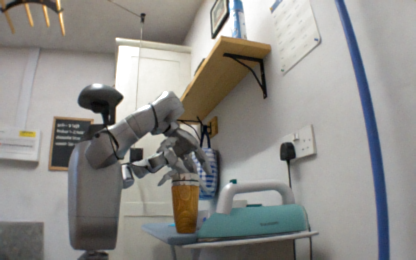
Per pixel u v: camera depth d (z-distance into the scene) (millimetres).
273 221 657
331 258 644
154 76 2033
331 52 707
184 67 2126
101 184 689
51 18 2012
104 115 884
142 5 1998
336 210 654
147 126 686
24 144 2050
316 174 742
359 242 566
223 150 1410
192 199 795
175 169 1111
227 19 1464
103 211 677
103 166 698
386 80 533
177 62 2126
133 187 1767
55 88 2347
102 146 657
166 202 1807
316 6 765
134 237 1678
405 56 483
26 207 1997
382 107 543
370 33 574
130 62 1998
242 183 698
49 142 2208
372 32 568
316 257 700
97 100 800
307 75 806
